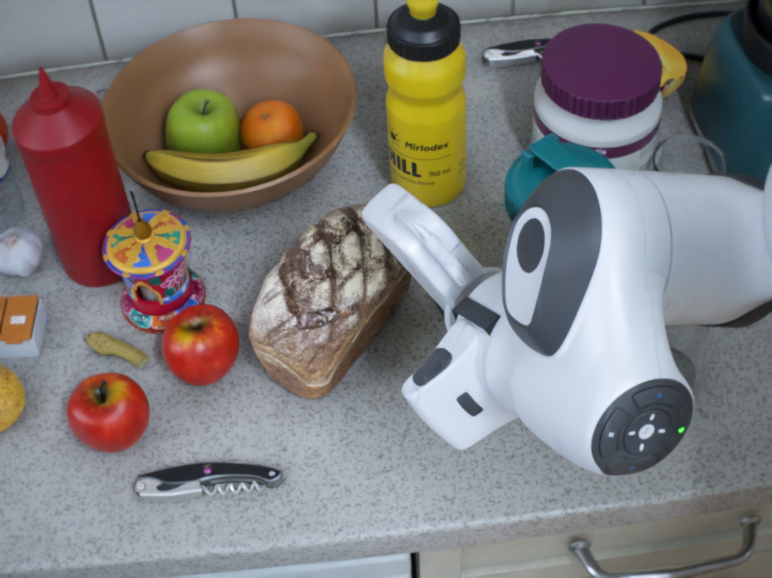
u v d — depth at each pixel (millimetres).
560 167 933
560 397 705
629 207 691
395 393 1035
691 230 703
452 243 839
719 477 966
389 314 1066
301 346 970
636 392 677
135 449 1012
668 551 1091
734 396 1013
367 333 1036
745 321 754
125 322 1097
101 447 984
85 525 968
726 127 1125
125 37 1301
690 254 702
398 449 1000
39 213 1188
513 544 1059
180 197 1082
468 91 1263
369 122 1241
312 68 1214
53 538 961
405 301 1095
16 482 996
